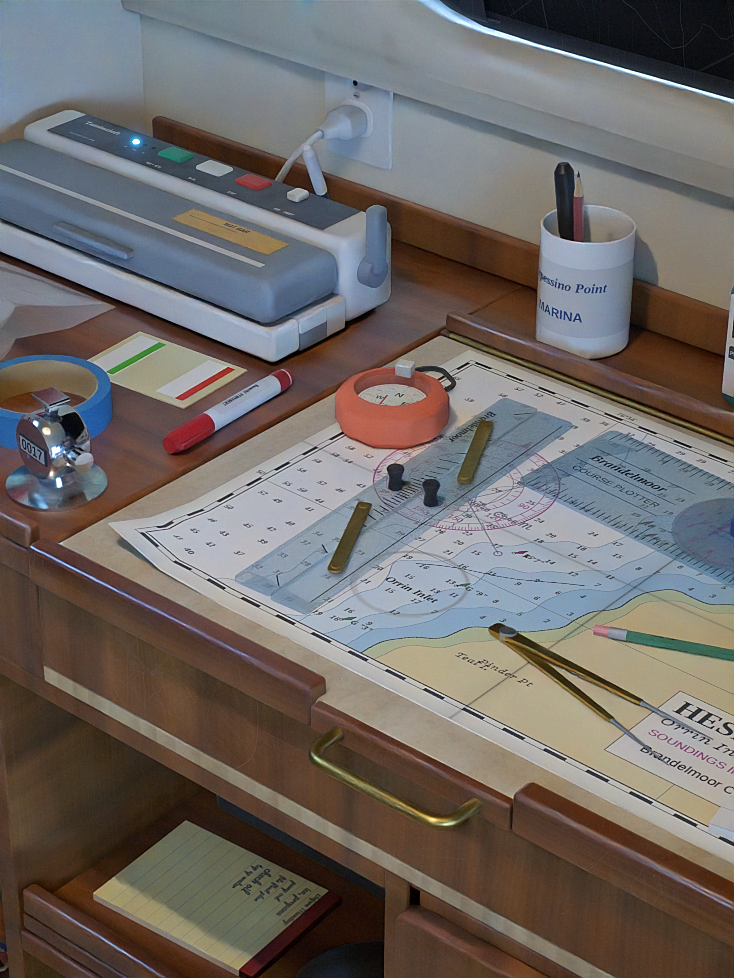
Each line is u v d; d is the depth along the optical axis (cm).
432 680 136.6
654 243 174.3
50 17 193.3
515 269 182.4
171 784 177.8
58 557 146.1
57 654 151.8
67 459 151.8
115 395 166.8
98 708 151.2
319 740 132.6
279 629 141.1
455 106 179.0
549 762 129.9
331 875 172.2
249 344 170.8
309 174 178.4
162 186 182.8
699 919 120.2
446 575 146.4
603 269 168.0
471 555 148.4
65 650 151.0
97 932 163.4
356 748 133.3
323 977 158.8
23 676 155.6
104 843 173.7
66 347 173.2
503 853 130.1
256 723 140.5
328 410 165.1
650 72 167.9
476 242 184.0
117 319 177.3
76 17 195.6
